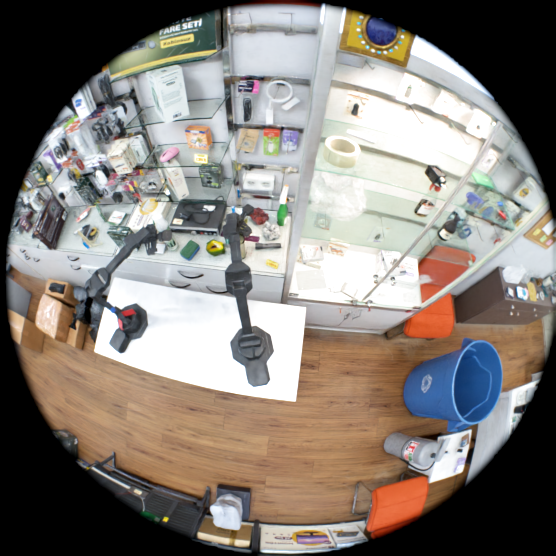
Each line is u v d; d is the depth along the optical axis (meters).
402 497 1.080
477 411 1.241
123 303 1.240
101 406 1.648
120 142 0.895
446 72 0.270
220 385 1.109
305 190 0.692
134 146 0.931
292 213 1.453
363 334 2.120
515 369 1.933
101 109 0.694
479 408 1.252
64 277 1.810
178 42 0.459
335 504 1.431
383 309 1.519
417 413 1.701
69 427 1.451
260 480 1.538
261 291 1.426
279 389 1.119
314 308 1.619
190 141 0.941
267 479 1.546
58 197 1.288
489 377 1.329
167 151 0.921
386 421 1.788
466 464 1.486
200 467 1.546
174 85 0.577
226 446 1.659
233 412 1.792
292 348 1.207
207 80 0.702
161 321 1.218
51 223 1.147
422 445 1.217
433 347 2.080
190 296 1.287
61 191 1.197
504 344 2.083
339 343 2.079
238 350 1.179
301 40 0.534
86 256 1.264
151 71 0.545
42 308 1.585
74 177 0.971
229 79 0.682
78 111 0.566
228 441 1.680
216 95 0.774
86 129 0.737
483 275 1.791
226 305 1.279
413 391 1.720
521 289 1.453
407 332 1.706
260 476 1.556
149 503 0.976
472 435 1.511
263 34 0.517
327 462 1.632
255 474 1.562
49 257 1.368
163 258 1.238
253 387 1.117
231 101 0.779
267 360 1.167
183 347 1.172
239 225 1.174
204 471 1.533
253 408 1.818
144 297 1.265
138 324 1.168
